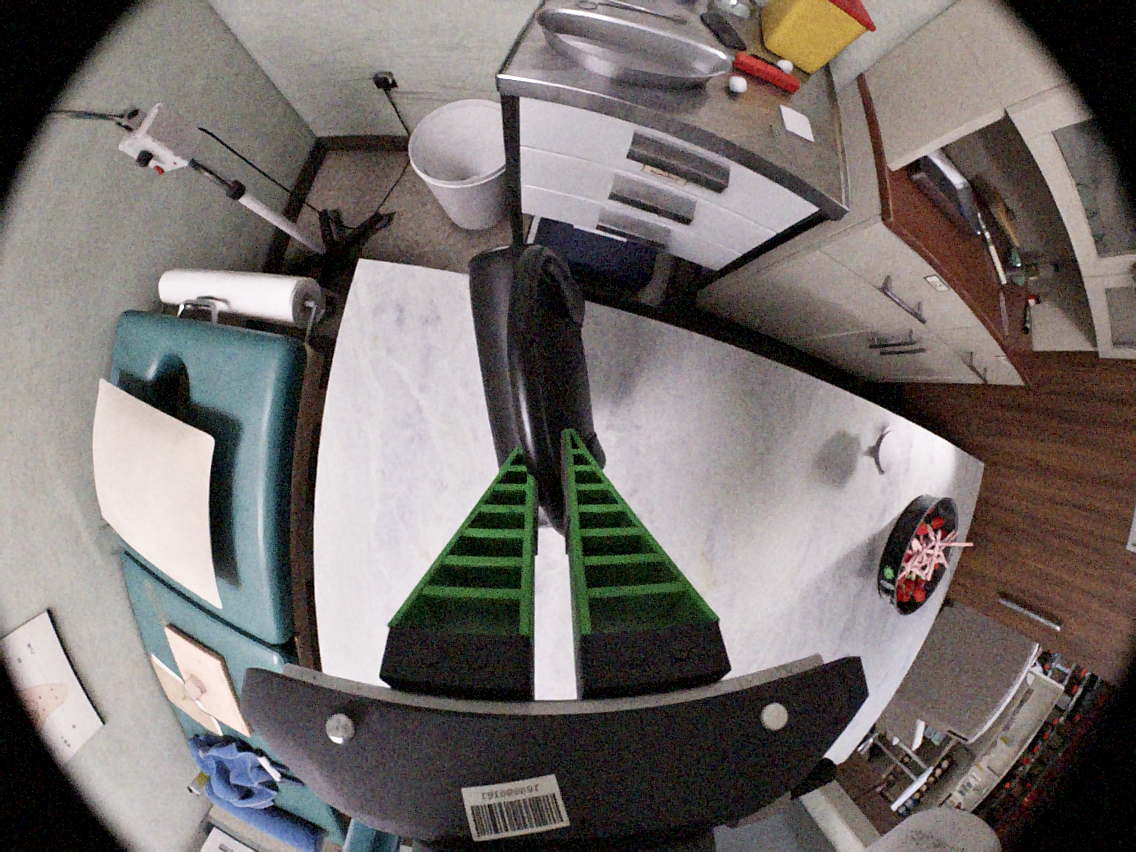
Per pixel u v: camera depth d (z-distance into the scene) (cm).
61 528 22.7
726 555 53.0
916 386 103.4
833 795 73.8
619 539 9.6
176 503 34.8
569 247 90.3
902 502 57.9
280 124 67.2
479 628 8.7
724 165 34.9
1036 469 46.3
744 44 29.3
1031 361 45.2
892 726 107.0
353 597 47.2
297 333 105.6
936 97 18.8
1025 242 36.2
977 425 72.8
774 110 31.4
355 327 43.8
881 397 122.2
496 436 20.6
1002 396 62.5
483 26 47.1
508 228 110.7
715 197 43.0
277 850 41.4
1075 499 29.3
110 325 36.4
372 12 37.5
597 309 47.2
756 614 55.2
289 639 56.2
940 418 90.1
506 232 110.8
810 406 52.3
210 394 43.4
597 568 8.7
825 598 57.3
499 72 27.2
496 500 11.2
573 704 6.3
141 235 37.5
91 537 33.1
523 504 11.4
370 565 47.1
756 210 42.5
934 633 116.2
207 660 44.7
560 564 50.1
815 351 112.7
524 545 9.0
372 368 44.7
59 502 23.0
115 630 34.6
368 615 47.8
